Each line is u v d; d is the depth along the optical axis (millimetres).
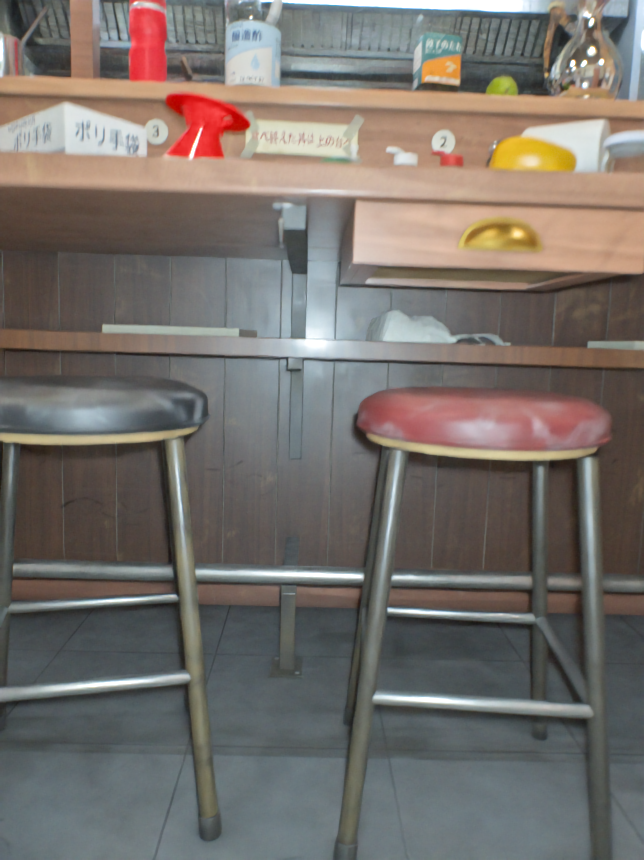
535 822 876
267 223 1014
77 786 917
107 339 1198
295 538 1528
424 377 1500
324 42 3313
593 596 756
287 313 1478
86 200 884
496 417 718
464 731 1078
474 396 797
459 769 980
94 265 1458
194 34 3291
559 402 762
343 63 3449
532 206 833
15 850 800
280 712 1116
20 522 1530
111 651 1312
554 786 949
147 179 804
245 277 1466
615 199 815
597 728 761
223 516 1536
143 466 1517
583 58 1291
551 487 1537
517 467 1530
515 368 1501
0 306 1467
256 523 1538
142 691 1168
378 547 775
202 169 804
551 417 724
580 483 759
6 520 969
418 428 747
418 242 829
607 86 1299
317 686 1204
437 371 1499
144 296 1468
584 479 754
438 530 1547
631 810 904
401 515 1541
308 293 1473
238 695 1165
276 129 1210
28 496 1522
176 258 1459
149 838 826
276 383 1497
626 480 1538
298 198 830
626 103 1201
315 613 1528
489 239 805
